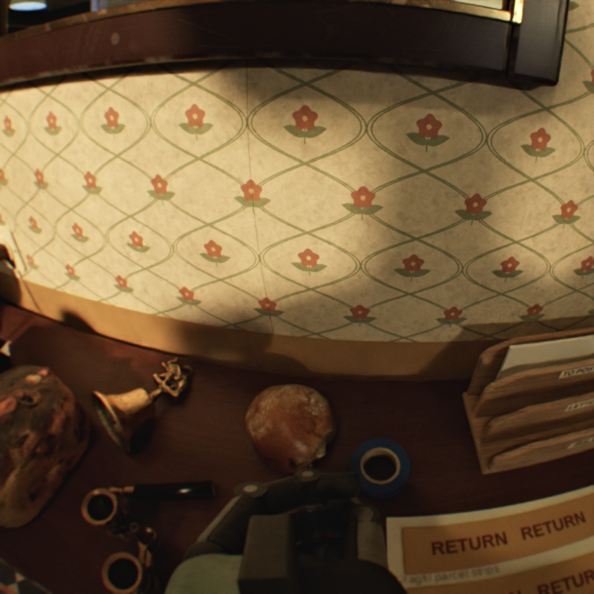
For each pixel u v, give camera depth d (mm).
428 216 300
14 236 259
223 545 65
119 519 117
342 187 282
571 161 292
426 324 354
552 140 282
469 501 228
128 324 329
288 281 316
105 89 219
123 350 315
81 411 193
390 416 322
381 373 386
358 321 344
